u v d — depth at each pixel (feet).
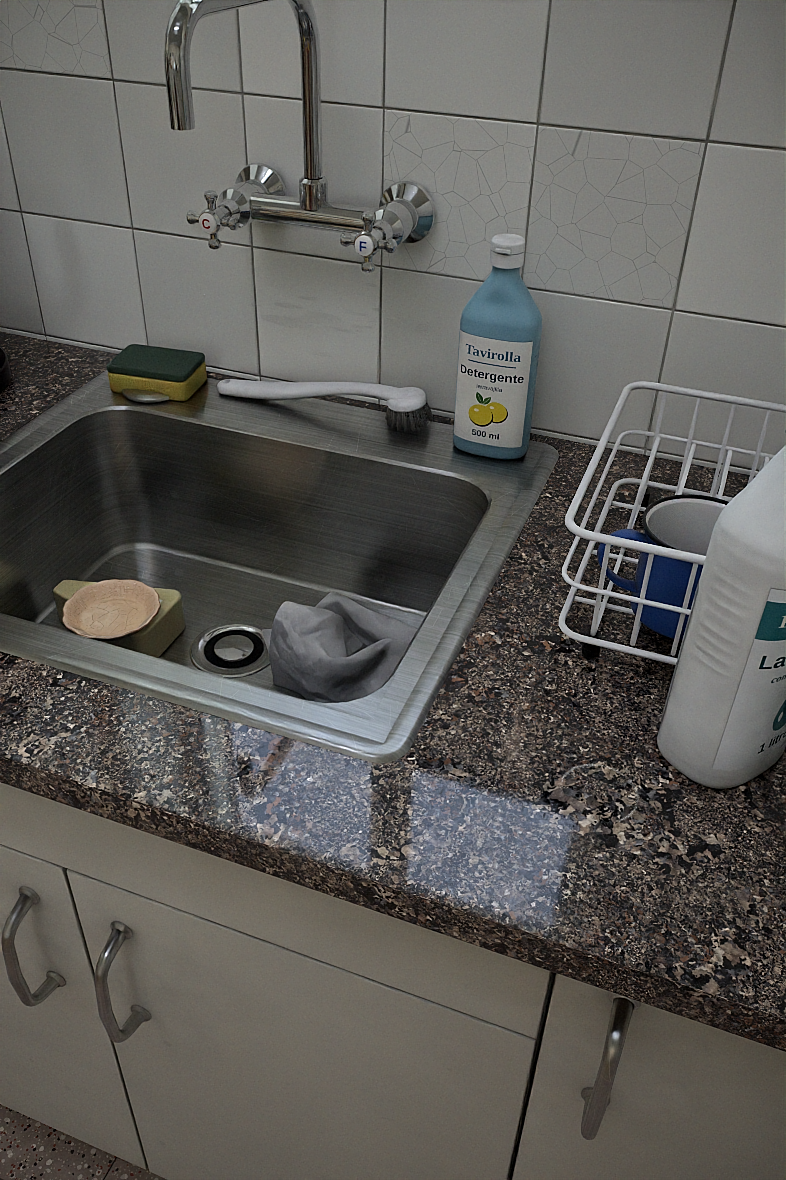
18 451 3.300
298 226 3.198
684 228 2.969
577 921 1.904
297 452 3.416
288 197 3.180
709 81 2.733
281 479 3.498
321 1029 2.657
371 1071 2.687
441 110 3.031
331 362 3.670
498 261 2.948
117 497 3.750
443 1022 2.416
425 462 3.296
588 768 2.222
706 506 2.513
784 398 3.143
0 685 2.401
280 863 2.052
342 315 3.545
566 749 2.268
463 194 3.150
